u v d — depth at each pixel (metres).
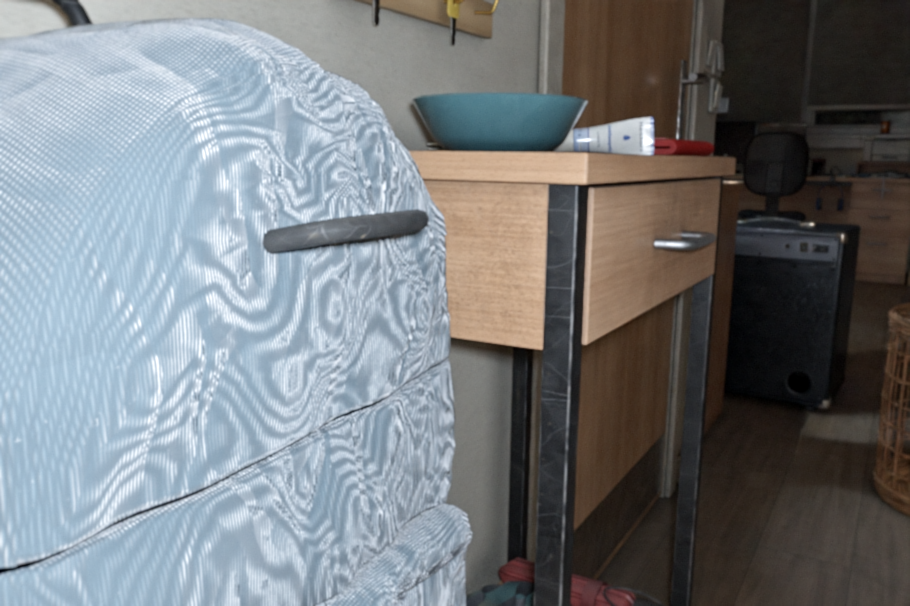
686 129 1.839
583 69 1.244
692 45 1.804
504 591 0.846
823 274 2.632
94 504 0.232
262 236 0.284
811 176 5.757
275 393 0.293
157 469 0.256
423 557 0.378
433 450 0.432
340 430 0.349
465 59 0.912
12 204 0.229
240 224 0.274
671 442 1.981
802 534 1.822
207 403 0.270
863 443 2.419
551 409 0.549
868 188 5.557
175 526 0.262
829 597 1.560
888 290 5.335
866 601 1.548
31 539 0.221
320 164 0.313
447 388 0.452
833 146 6.284
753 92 6.522
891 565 1.688
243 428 0.286
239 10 0.605
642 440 1.787
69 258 0.225
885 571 1.663
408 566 0.368
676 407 1.970
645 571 1.649
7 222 0.226
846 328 2.867
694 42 1.810
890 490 1.961
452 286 0.576
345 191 0.325
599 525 1.563
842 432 2.515
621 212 0.592
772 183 5.343
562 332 0.536
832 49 6.194
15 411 0.216
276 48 0.315
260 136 0.282
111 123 0.248
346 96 0.336
